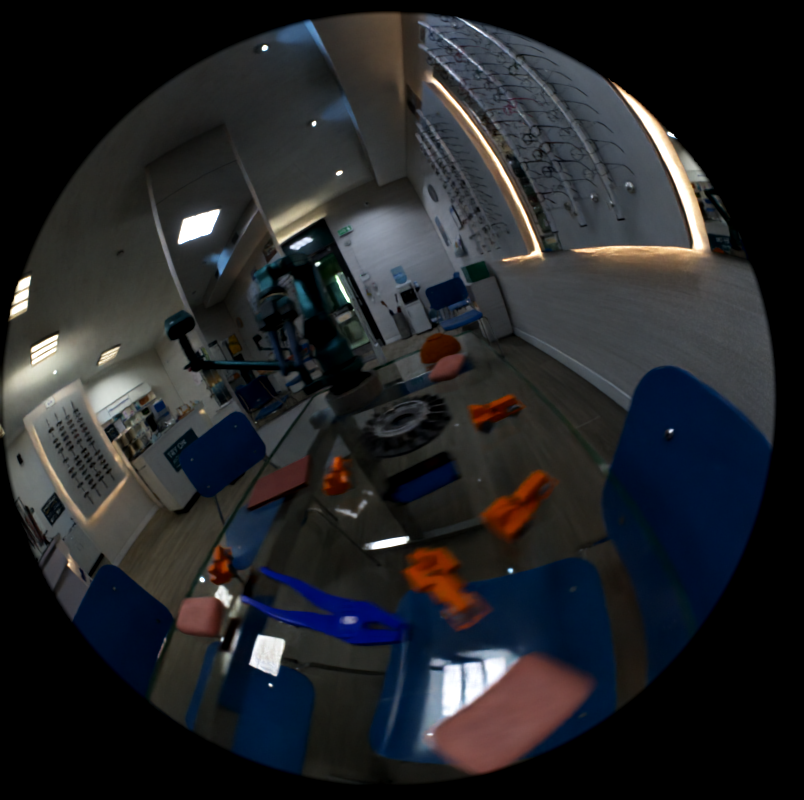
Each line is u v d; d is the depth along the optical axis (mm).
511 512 185
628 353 866
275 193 2814
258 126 1233
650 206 300
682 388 120
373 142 2140
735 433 52
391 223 4088
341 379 598
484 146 1052
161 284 3043
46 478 1333
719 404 73
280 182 2577
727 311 197
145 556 1664
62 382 1987
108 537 1687
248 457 1050
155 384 5267
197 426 2897
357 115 1469
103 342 2727
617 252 651
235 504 2020
